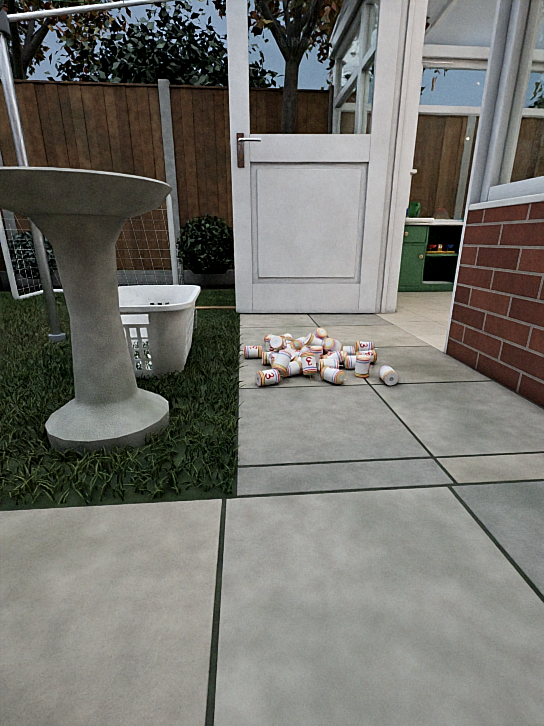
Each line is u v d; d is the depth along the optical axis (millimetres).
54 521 656
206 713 392
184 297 1727
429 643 459
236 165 2181
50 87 3370
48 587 532
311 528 641
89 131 3508
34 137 3481
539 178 1143
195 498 717
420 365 1467
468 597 518
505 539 617
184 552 591
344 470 801
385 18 1957
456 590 528
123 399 922
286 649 452
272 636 467
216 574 554
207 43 4552
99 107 3449
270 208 2261
